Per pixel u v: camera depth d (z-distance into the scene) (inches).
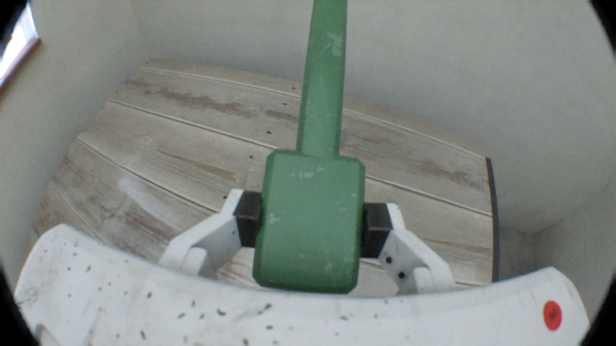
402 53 23.97
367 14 21.38
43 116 15.69
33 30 8.41
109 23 22.03
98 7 18.24
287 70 31.14
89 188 16.96
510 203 39.14
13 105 9.14
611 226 14.49
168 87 25.35
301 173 3.44
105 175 18.01
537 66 16.69
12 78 7.49
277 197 3.32
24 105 11.41
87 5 15.97
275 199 3.31
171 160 19.67
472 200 19.51
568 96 16.26
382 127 23.57
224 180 19.04
